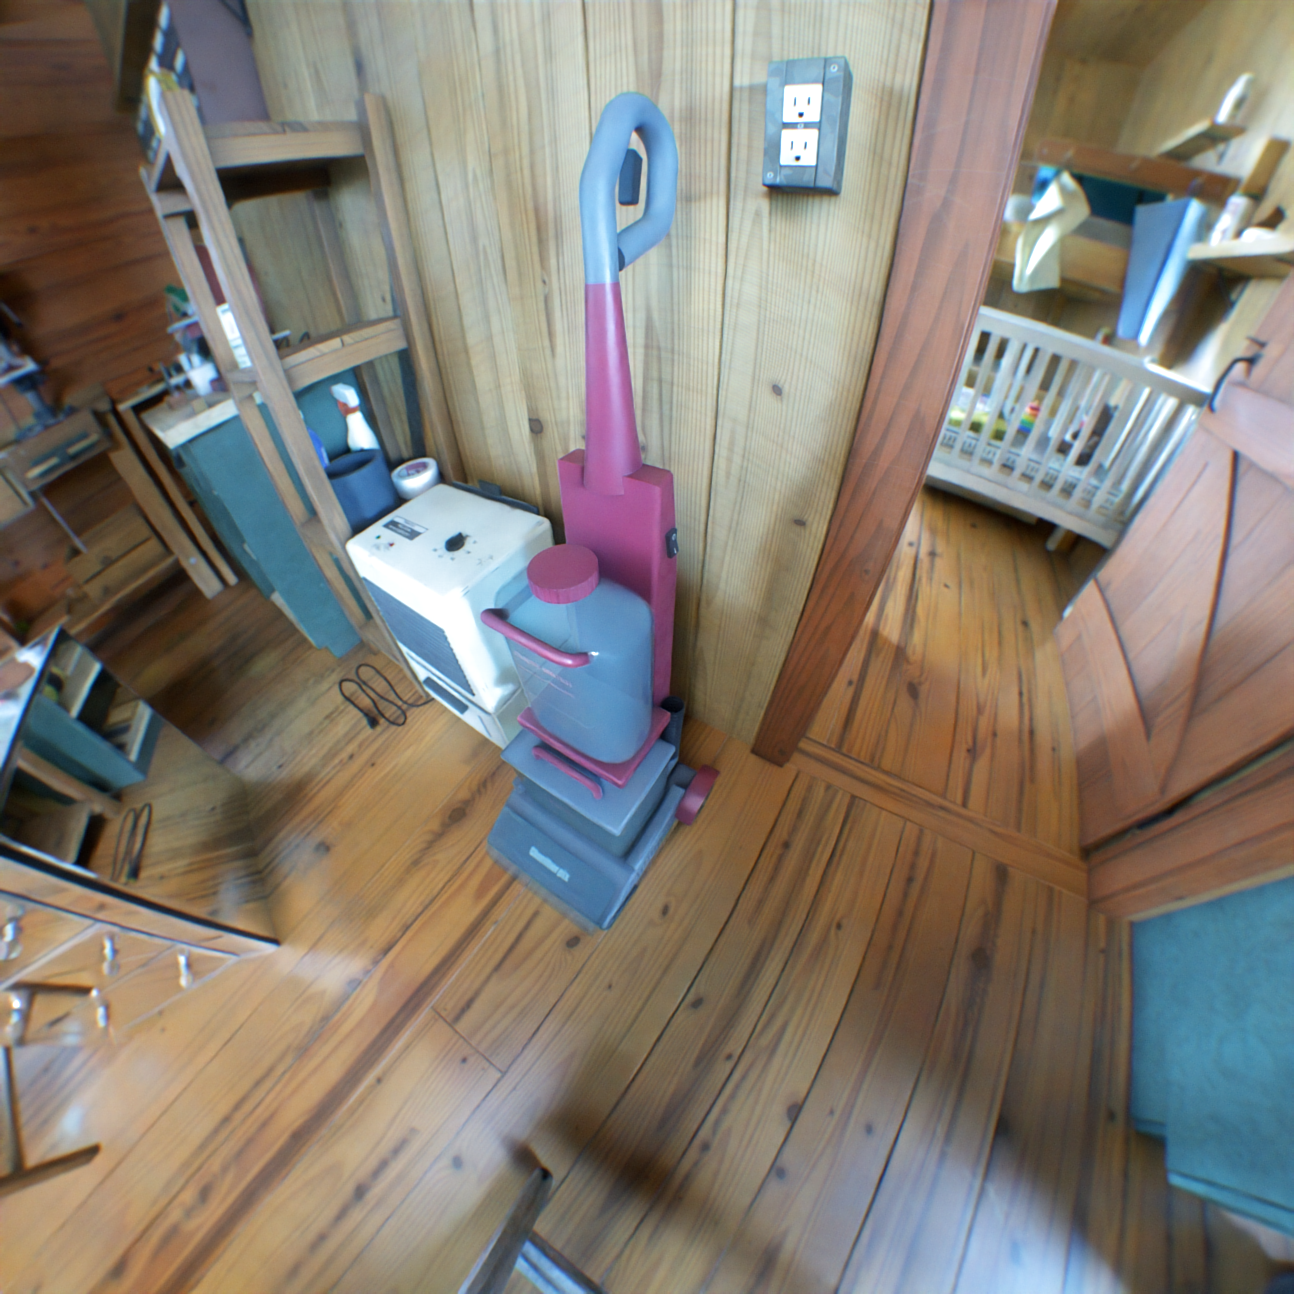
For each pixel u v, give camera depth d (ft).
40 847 0.951
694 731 3.378
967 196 0.769
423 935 2.328
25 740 1.089
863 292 1.162
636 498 1.426
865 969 2.077
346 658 4.024
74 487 3.733
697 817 2.890
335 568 3.327
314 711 3.570
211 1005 1.797
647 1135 1.553
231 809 2.594
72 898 1.027
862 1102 1.551
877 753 3.120
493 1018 2.002
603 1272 1.062
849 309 1.225
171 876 1.617
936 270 0.953
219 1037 1.671
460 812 2.946
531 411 2.384
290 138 1.218
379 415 3.122
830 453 1.614
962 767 2.942
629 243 0.998
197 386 2.780
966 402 5.373
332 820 2.853
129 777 1.685
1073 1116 1.202
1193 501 1.987
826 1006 1.962
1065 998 1.659
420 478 2.948
